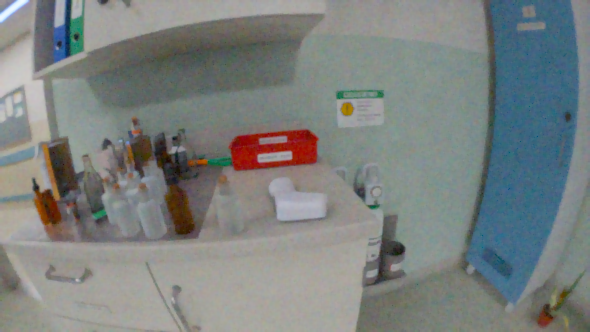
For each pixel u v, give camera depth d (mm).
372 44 843
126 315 419
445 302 1069
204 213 448
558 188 597
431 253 1229
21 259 342
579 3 325
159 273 391
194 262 391
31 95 2085
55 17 400
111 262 372
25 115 2108
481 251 1088
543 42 545
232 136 866
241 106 859
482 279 1137
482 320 869
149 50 608
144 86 782
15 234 335
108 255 340
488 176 1040
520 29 643
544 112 638
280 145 660
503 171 930
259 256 402
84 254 334
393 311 1104
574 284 571
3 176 2285
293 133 821
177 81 798
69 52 465
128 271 382
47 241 333
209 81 816
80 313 408
